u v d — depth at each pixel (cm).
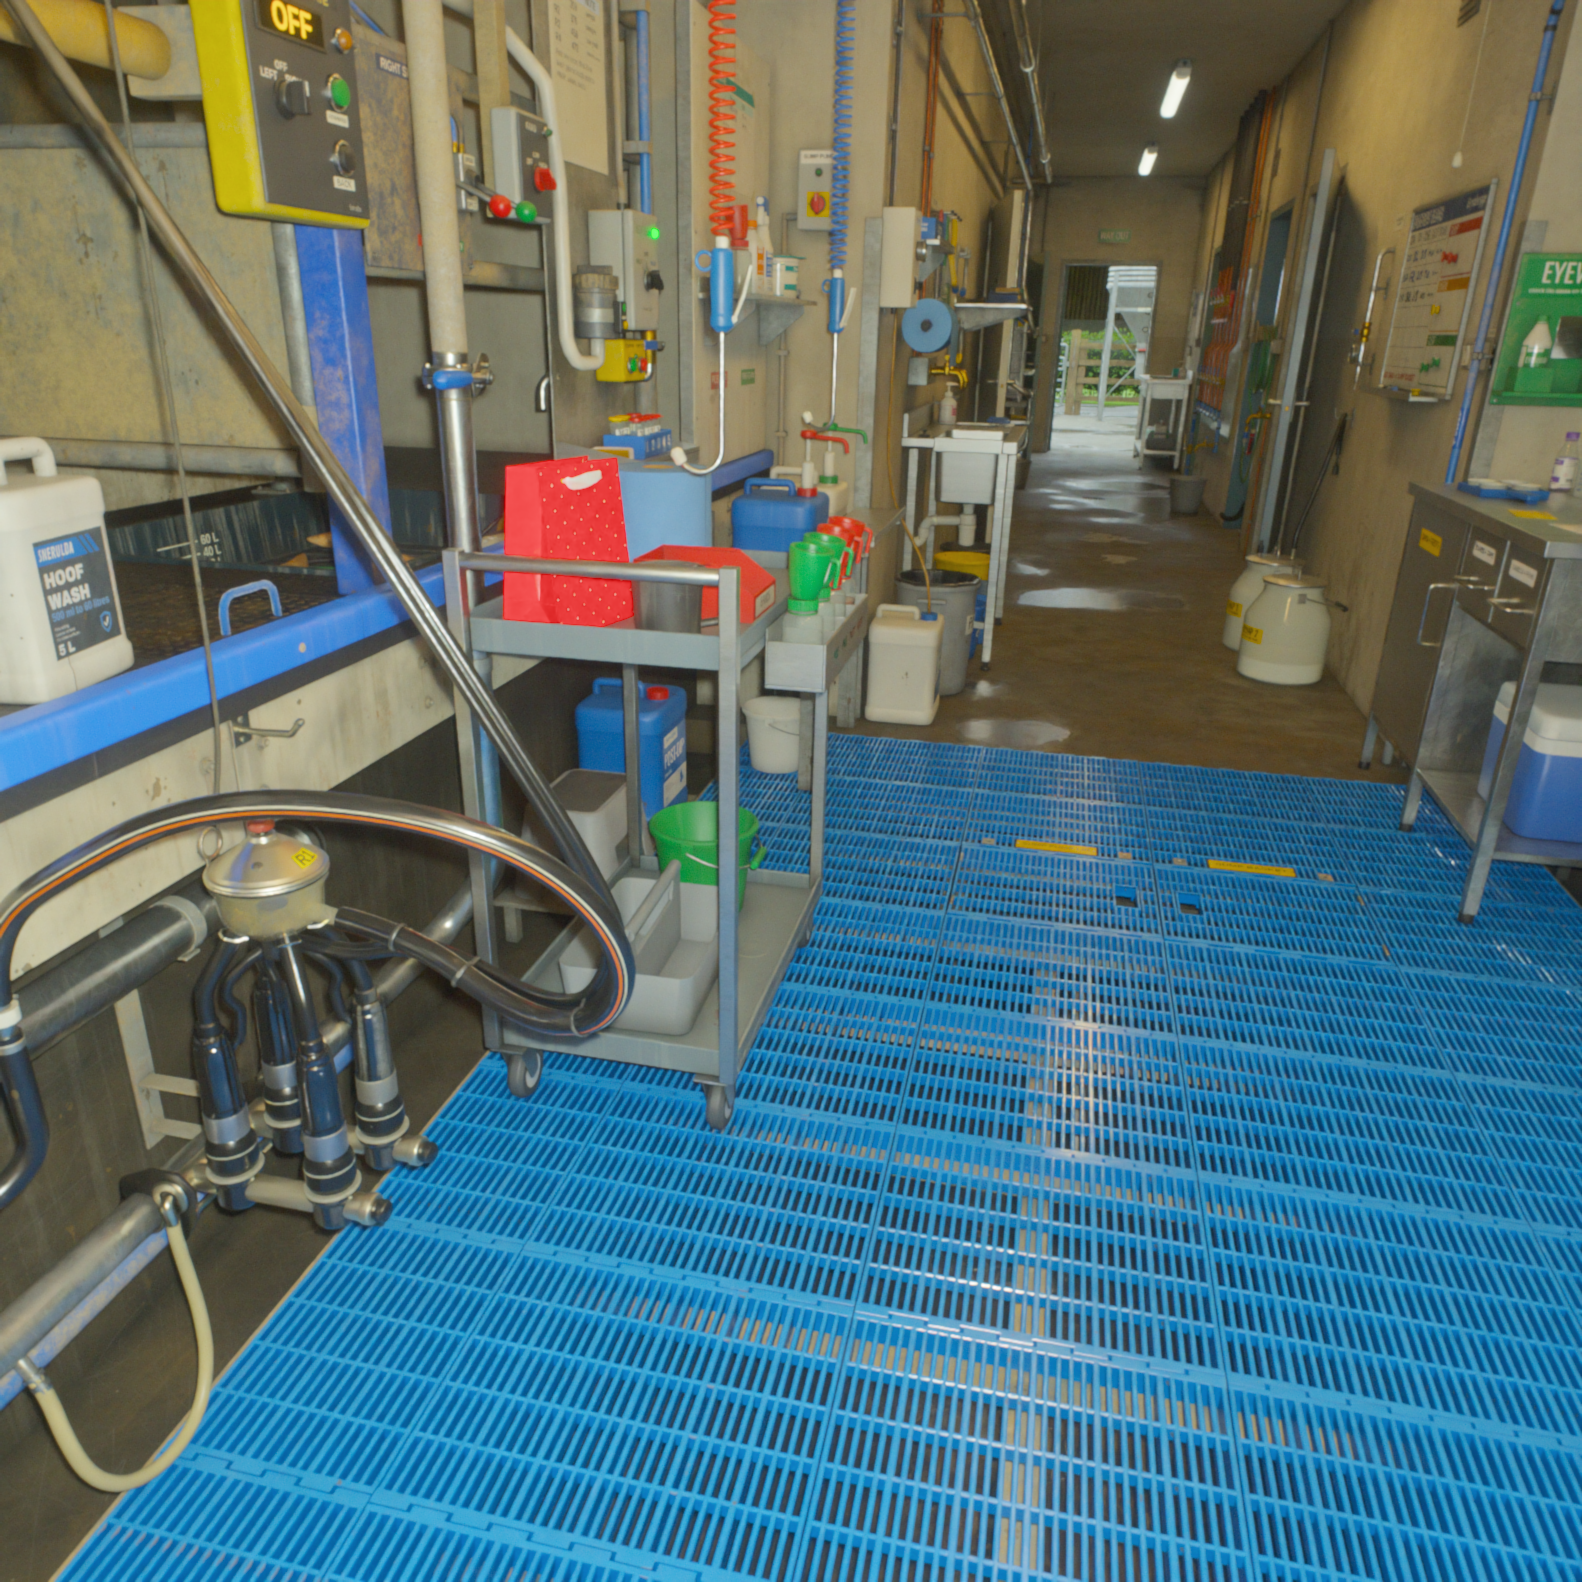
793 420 388.5
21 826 117.1
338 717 168.2
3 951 107.9
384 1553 131.8
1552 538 251.2
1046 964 260.3
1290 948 268.0
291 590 193.9
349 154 152.9
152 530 251.1
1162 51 719.3
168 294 182.6
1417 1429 150.2
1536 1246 180.8
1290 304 681.9
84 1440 157.6
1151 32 675.4
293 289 175.9
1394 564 419.1
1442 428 381.3
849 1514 169.6
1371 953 267.0
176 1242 141.0
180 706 133.7
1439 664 315.4
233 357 184.0
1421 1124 209.1
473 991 128.5
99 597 142.1
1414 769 326.7
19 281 187.3
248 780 150.3
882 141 353.5
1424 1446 147.6
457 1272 170.9
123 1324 173.9
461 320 172.3
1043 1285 184.5
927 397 523.0
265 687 150.0
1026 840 321.7
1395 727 347.9
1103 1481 175.4
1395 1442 148.2
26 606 130.6
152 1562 130.2
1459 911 281.9
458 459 178.2
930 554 555.2
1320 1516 138.3
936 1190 189.5
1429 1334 166.6
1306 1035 234.4
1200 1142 202.5
